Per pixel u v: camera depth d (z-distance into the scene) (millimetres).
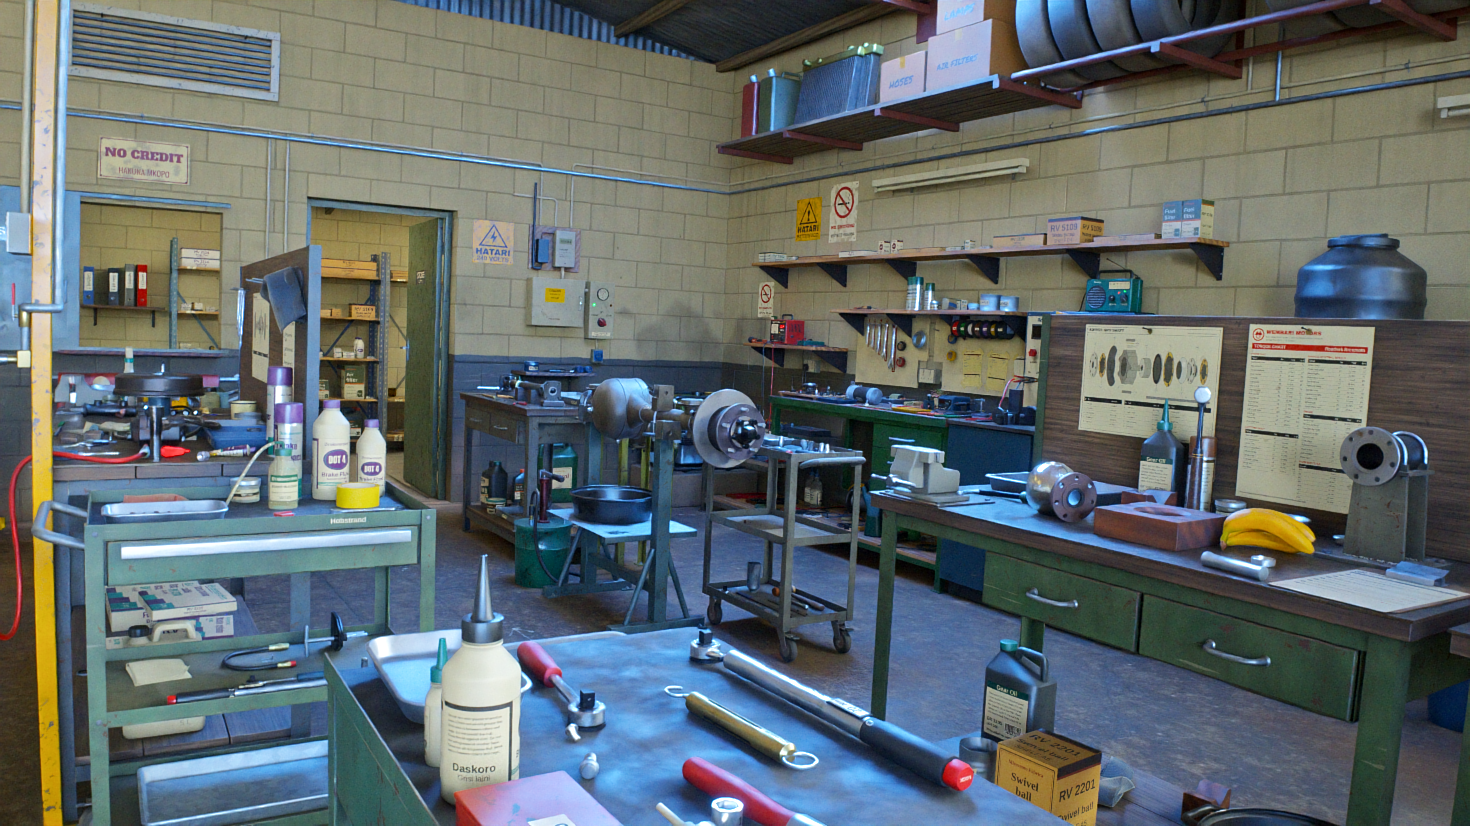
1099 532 2187
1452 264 3753
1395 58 3914
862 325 6711
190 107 6078
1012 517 2373
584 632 4269
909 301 6133
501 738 866
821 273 7140
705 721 1091
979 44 5063
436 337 7226
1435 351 2077
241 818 2201
